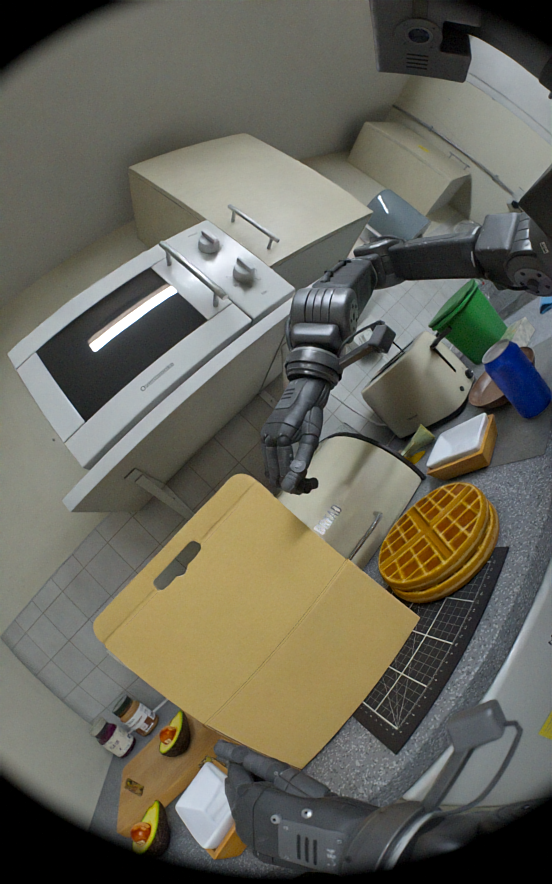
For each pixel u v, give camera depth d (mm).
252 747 188
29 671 453
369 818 61
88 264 837
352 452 601
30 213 561
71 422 357
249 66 610
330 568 278
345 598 271
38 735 297
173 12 285
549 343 460
